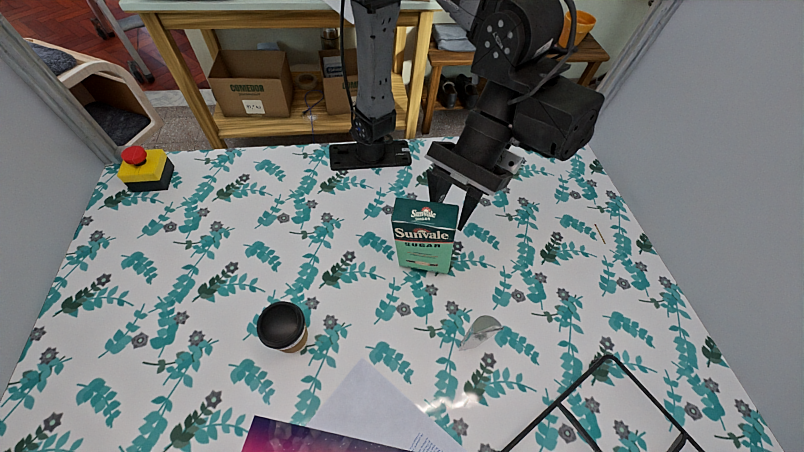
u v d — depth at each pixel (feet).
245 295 1.886
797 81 1.462
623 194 2.443
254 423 1.553
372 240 2.132
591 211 2.369
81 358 1.661
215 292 1.885
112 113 4.098
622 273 2.108
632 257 2.178
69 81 3.218
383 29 1.658
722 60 1.742
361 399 1.630
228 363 1.688
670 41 2.005
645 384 1.752
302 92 5.494
